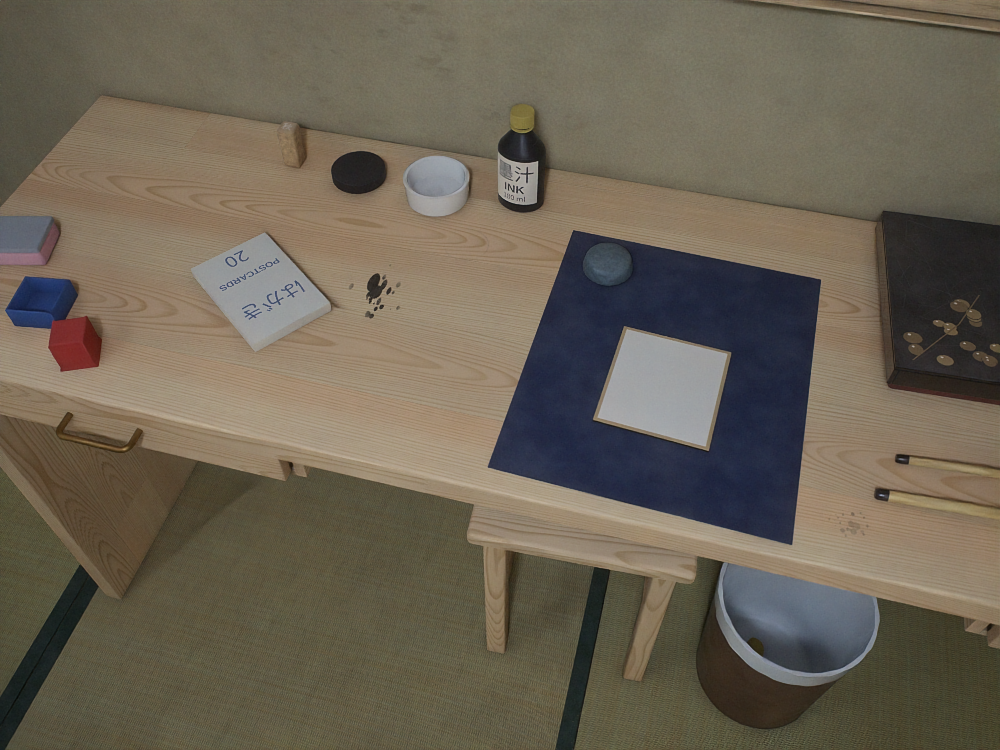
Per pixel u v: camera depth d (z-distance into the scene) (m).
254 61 1.181
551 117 1.127
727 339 0.997
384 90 1.163
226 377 0.972
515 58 1.076
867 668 1.490
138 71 1.247
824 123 1.036
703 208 1.135
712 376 0.961
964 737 1.421
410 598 1.573
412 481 0.907
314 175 1.181
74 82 1.295
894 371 0.924
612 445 0.911
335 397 0.954
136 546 1.589
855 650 1.293
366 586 1.588
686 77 1.036
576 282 1.053
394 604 1.567
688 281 1.052
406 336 1.007
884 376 0.966
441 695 1.468
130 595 1.581
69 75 1.287
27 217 1.090
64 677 1.492
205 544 1.642
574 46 1.043
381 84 1.156
